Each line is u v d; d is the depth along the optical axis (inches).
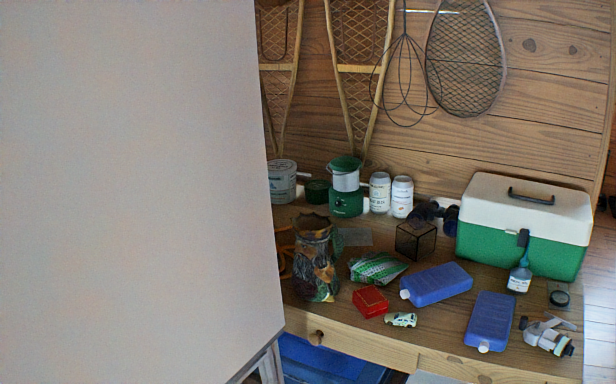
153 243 17.01
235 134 20.54
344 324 32.16
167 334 18.41
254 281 24.23
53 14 10.74
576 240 31.30
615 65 31.81
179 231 18.31
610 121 34.36
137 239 16.18
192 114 17.75
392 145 49.10
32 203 11.58
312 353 49.45
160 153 16.57
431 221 46.96
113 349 15.45
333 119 51.95
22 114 10.69
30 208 11.53
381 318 32.42
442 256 40.11
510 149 41.47
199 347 20.65
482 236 36.88
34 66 10.68
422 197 53.50
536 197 35.52
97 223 14.26
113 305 15.35
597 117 34.49
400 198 46.75
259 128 22.13
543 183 40.64
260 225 23.81
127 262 15.83
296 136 55.95
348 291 36.13
